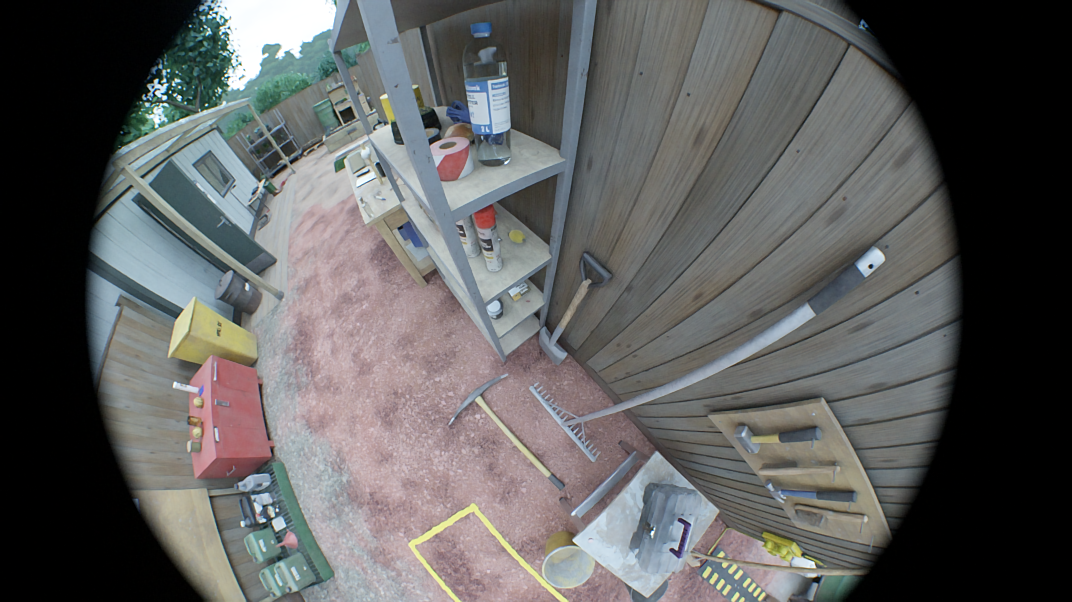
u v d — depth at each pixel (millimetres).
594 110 405
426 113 561
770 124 168
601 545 661
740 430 462
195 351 843
